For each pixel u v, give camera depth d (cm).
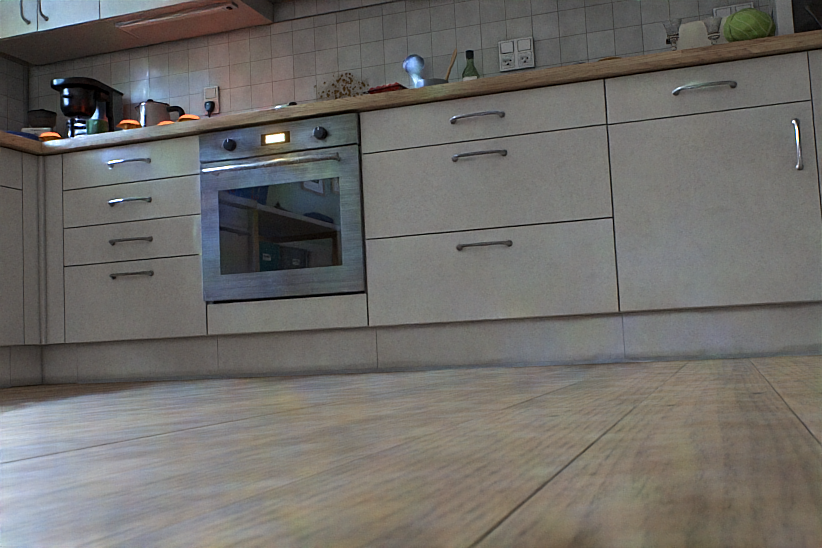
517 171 277.7
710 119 260.2
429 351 290.1
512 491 48.3
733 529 36.4
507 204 278.1
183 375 319.0
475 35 345.5
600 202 268.9
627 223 265.9
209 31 380.6
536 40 337.6
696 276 258.7
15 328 318.9
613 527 38.0
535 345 279.1
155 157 320.8
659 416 88.0
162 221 318.2
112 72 399.2
